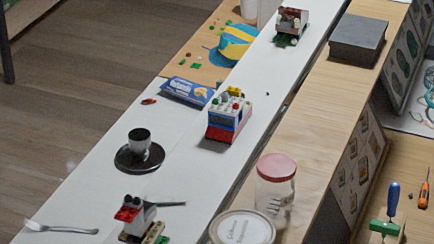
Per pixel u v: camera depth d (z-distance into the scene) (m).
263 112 1.802
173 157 1.665
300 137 1.724
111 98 3.979
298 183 1.597
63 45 4.416
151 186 1.588
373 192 2.251
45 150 3.627
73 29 4.568
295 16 2.036
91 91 4.032
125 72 4.182
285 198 1.483
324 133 1.737
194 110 2.586
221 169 1.633
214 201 1.551
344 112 1.803
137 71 4.191
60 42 4.444
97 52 4.353
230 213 1.389
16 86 4.070
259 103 1.832
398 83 2.612
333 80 1.914
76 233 2.111
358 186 2.190
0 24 3.876
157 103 2.619
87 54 4.335
